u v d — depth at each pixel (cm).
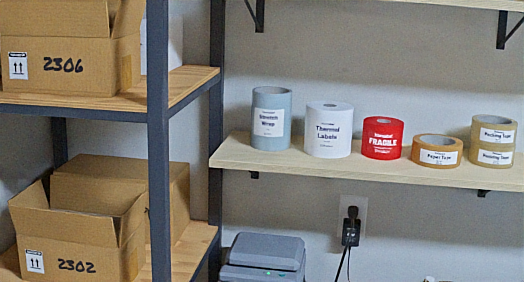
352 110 128.7
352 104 141.9
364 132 130.1
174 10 143.1
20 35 105.4
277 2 138.4
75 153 158.1
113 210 128.7
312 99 143.2
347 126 128.1
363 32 136.9
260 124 131.2
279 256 134.3
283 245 139.8
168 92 101.6
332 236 151.8
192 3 141.9
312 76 141.7
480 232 144.8
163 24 95.9
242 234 145.0
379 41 136.8
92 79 105.2
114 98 105.2
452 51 134.5
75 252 115.7
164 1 95.3
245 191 152.5
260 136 132.0
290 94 131.2
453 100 137.4
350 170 121.5
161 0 94.7
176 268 129.3
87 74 105.1
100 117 102.2
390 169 122.7
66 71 105.6
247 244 139.8
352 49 138.4
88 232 112.9
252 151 131.9
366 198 147.0
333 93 142.0
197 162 152.6
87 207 129.7
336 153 128.5
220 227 152.8
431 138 131.5
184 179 144.8
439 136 131.1
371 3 134.8
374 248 150.8
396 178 120.2
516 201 141.1
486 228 144.3
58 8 101.5
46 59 105.7
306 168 122.9
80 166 142.9
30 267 118.8
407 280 151.6
